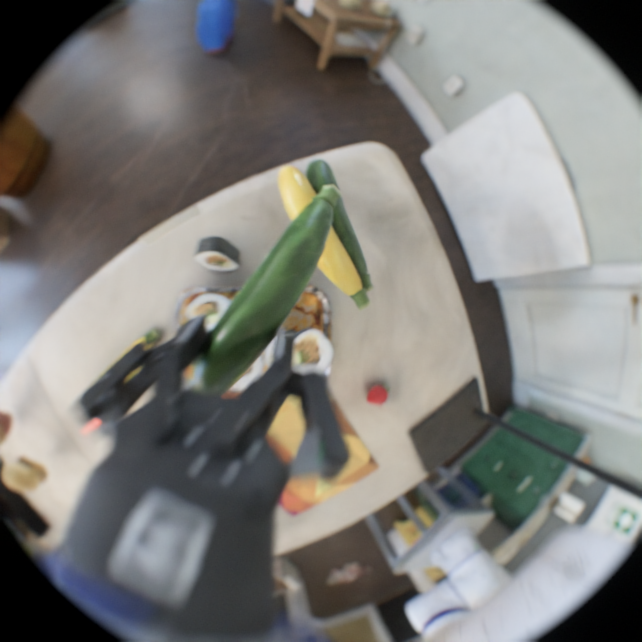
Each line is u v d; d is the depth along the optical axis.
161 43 0.631
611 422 0.661
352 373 0.383
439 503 0.568
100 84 0.564
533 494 0.800
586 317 0.798
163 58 0.682
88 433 0.264
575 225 0.627
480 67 0.569
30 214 0.579
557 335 1.044
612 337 0.647
